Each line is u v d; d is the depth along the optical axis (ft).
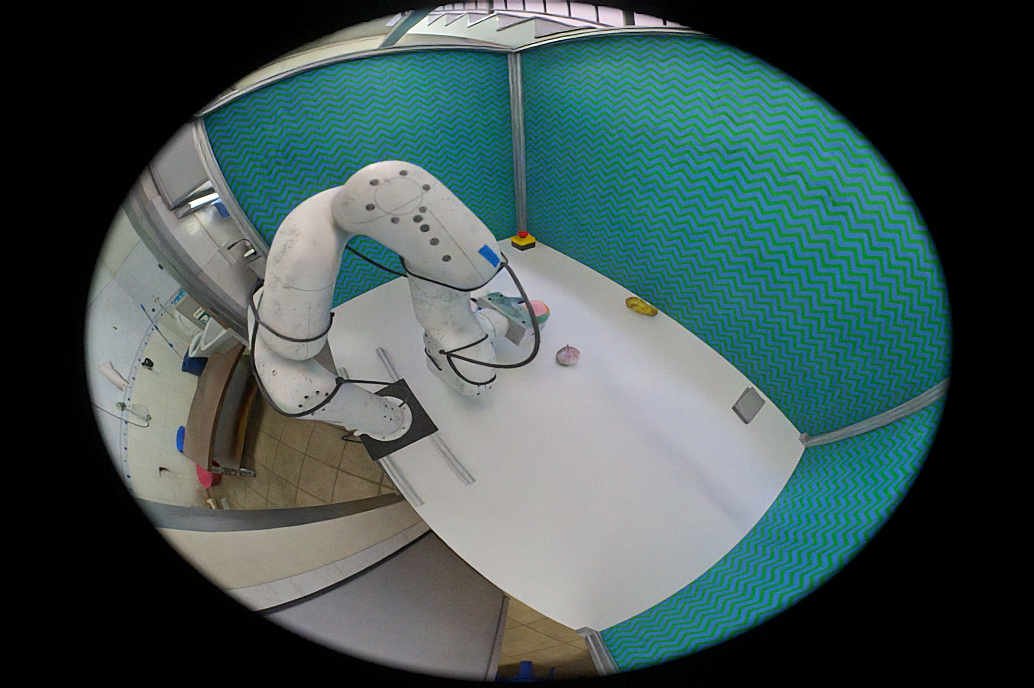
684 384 1.759
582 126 1.270
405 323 2.251
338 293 2.353
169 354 3.020
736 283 1.398
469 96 1.099
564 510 1.224
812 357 1.043
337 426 3.865
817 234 0.620
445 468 1.430
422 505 1.242
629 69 0.452
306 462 3.290
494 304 1.537
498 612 1.149
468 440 1.564
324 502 2.793
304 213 0.521
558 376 1.864
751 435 1.390
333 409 0.895
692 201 1.235
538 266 2.742
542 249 2.986
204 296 1.360
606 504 1.228
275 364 0.725
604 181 1.671
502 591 1.806
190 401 3.424
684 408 1.629
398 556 1.528
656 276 2.039
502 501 1.282
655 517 1.111
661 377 1.814
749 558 0.490
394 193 0.453
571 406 1.707
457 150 1.693
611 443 1.513
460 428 1.621
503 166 2.124
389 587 0.894
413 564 1.532
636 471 1.363
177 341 3.628
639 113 0.852
